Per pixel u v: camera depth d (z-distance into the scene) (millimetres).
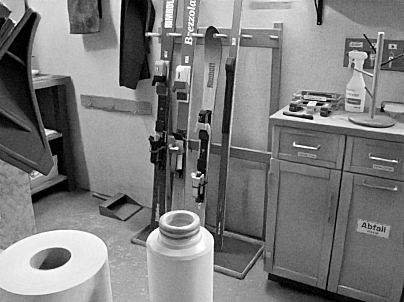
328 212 1568
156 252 406
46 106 2799
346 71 1801
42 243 457
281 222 1742
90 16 2324
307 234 1694
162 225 412
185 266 400
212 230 2352
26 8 2743
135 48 2247
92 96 2622
